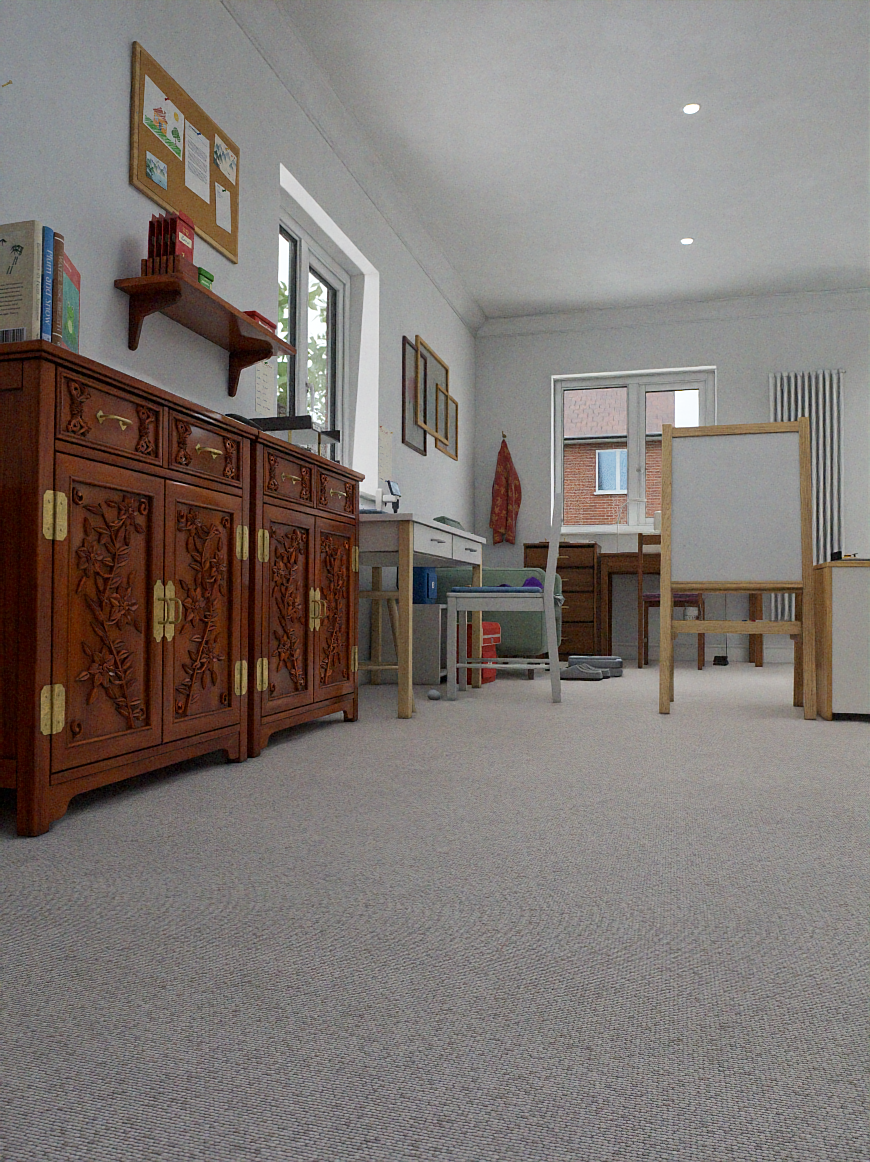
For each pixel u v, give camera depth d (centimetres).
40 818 147.5
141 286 238.6
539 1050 77.5
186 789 185.6
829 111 379.1
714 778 200.8
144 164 249.7
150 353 256.5
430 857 137.1
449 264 555.9
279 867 131.3
